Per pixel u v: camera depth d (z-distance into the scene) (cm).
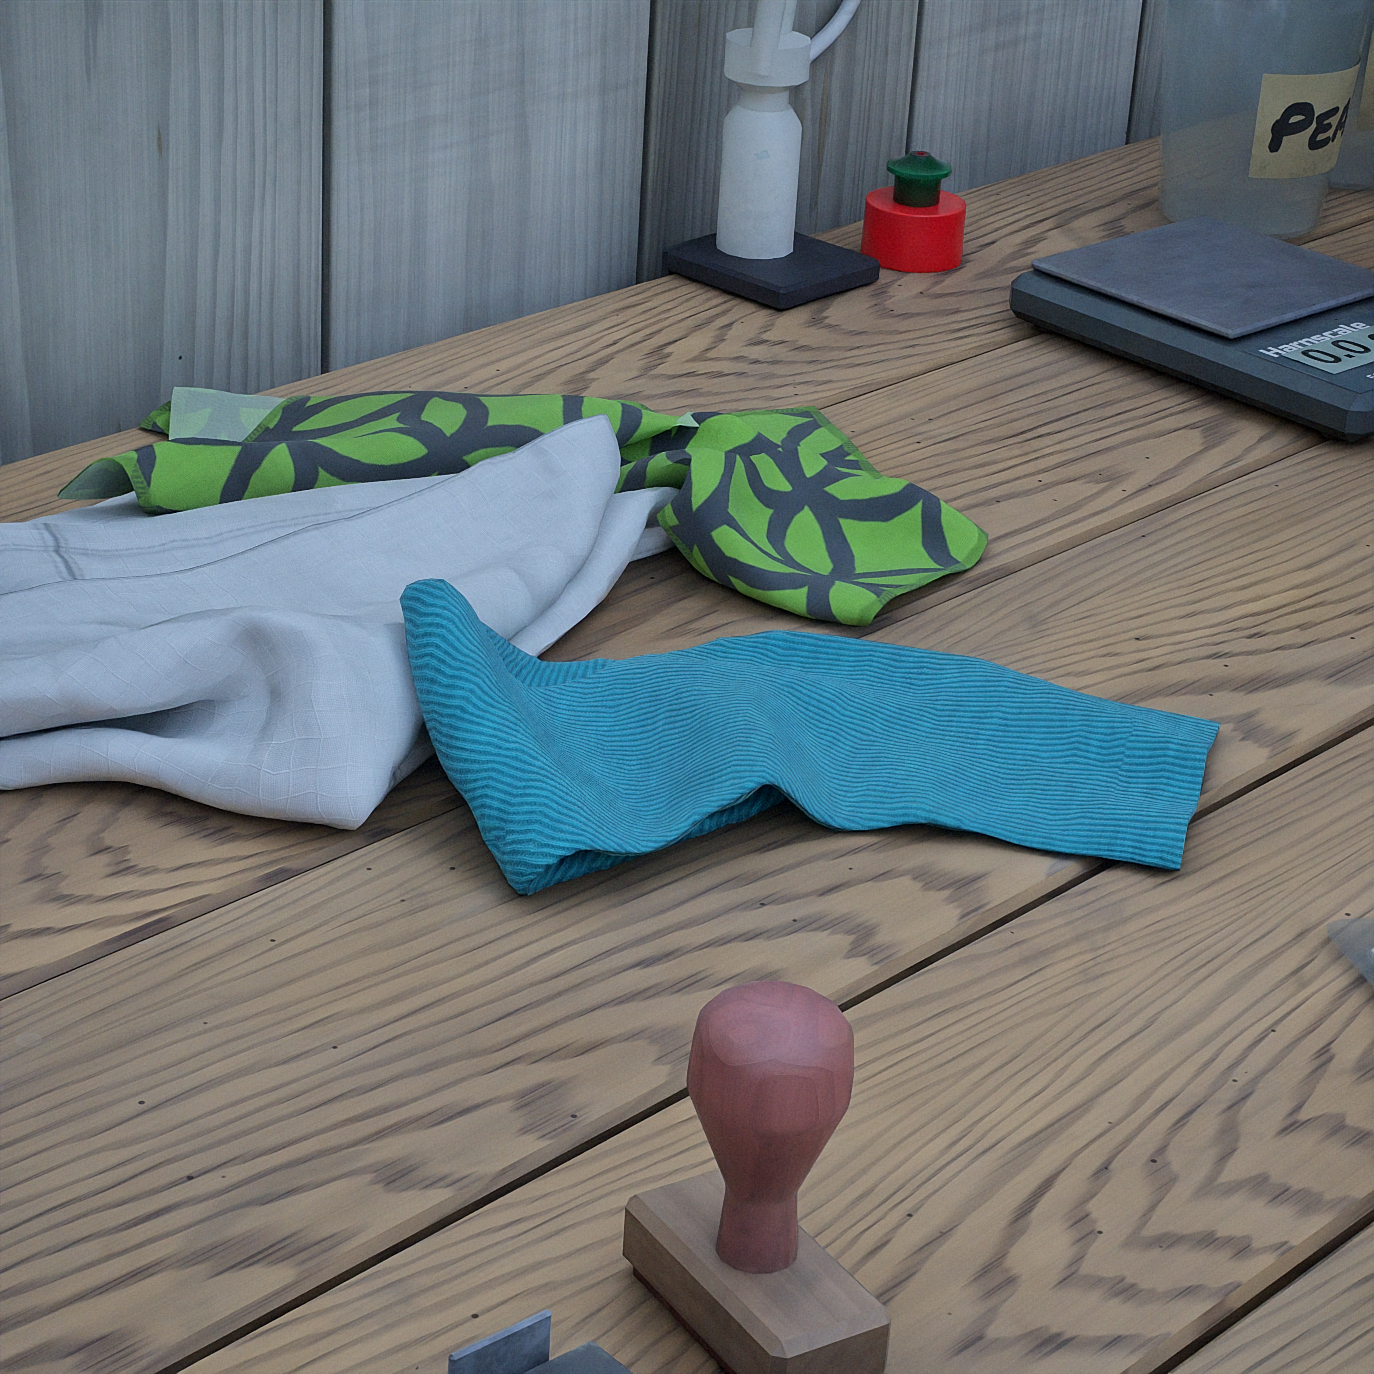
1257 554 86.3
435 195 99.1
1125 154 121.0
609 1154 58.9
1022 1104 61.2
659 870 68.7
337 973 64.1
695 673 74.6
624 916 66.8
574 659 78.1
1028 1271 56.4
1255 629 81.8
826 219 113.9
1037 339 101.3
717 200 109.1
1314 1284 56.6
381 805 70.7
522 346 98.0
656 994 64.0
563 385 95.2
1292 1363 54.5
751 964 65.3
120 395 92.4
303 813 68.6
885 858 69.7
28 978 63.5
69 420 91.3
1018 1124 60.6
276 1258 55.4
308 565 78.6
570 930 66.1
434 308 100.7
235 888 67.1
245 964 64.2
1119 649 80.3
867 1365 52.5
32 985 63.5
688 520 81.4
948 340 100.7
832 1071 51.0
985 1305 55.4
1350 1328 55.5
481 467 80.8
